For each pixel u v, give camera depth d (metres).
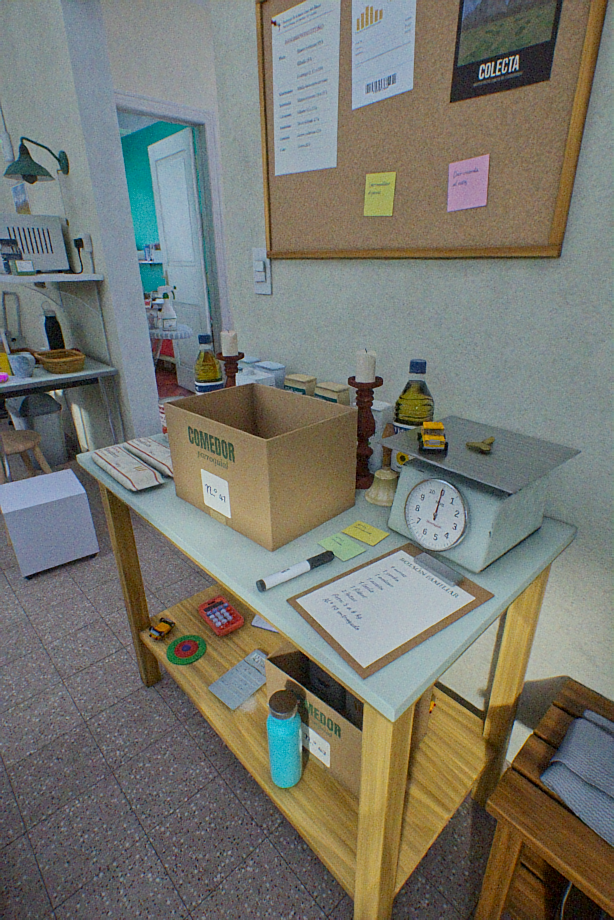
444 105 0.811
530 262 0.792
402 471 0.813
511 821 0.706
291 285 1.229
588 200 0.709
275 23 1.016
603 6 0.624
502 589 0.690
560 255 0.752
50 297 2.714
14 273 1.924
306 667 1.169
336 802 0.942
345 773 0.949
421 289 0.956
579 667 0.936
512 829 0.708
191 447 0.860
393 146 0.901
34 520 1.881
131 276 2.123
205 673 1.237
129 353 2.216
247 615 1.438
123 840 1.076
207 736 1.310
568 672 0.957
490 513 0.695
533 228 0.764
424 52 0.811
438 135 0.833
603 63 0.652
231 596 1.519
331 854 0.860
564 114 0.691
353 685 0.550
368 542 0.800
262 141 1.136
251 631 1.376
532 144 0.732
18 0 1.930
